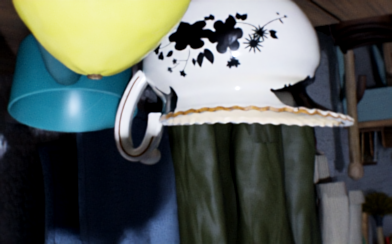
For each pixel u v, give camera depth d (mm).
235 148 1212
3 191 910
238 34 341
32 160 970
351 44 1740
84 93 482
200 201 1188
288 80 354
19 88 420
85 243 869
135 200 998
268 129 1209
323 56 2421
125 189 987
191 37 346
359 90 2100
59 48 205
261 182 1197
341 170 2443
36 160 977
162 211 1059
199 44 344
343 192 1589
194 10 352
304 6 427
